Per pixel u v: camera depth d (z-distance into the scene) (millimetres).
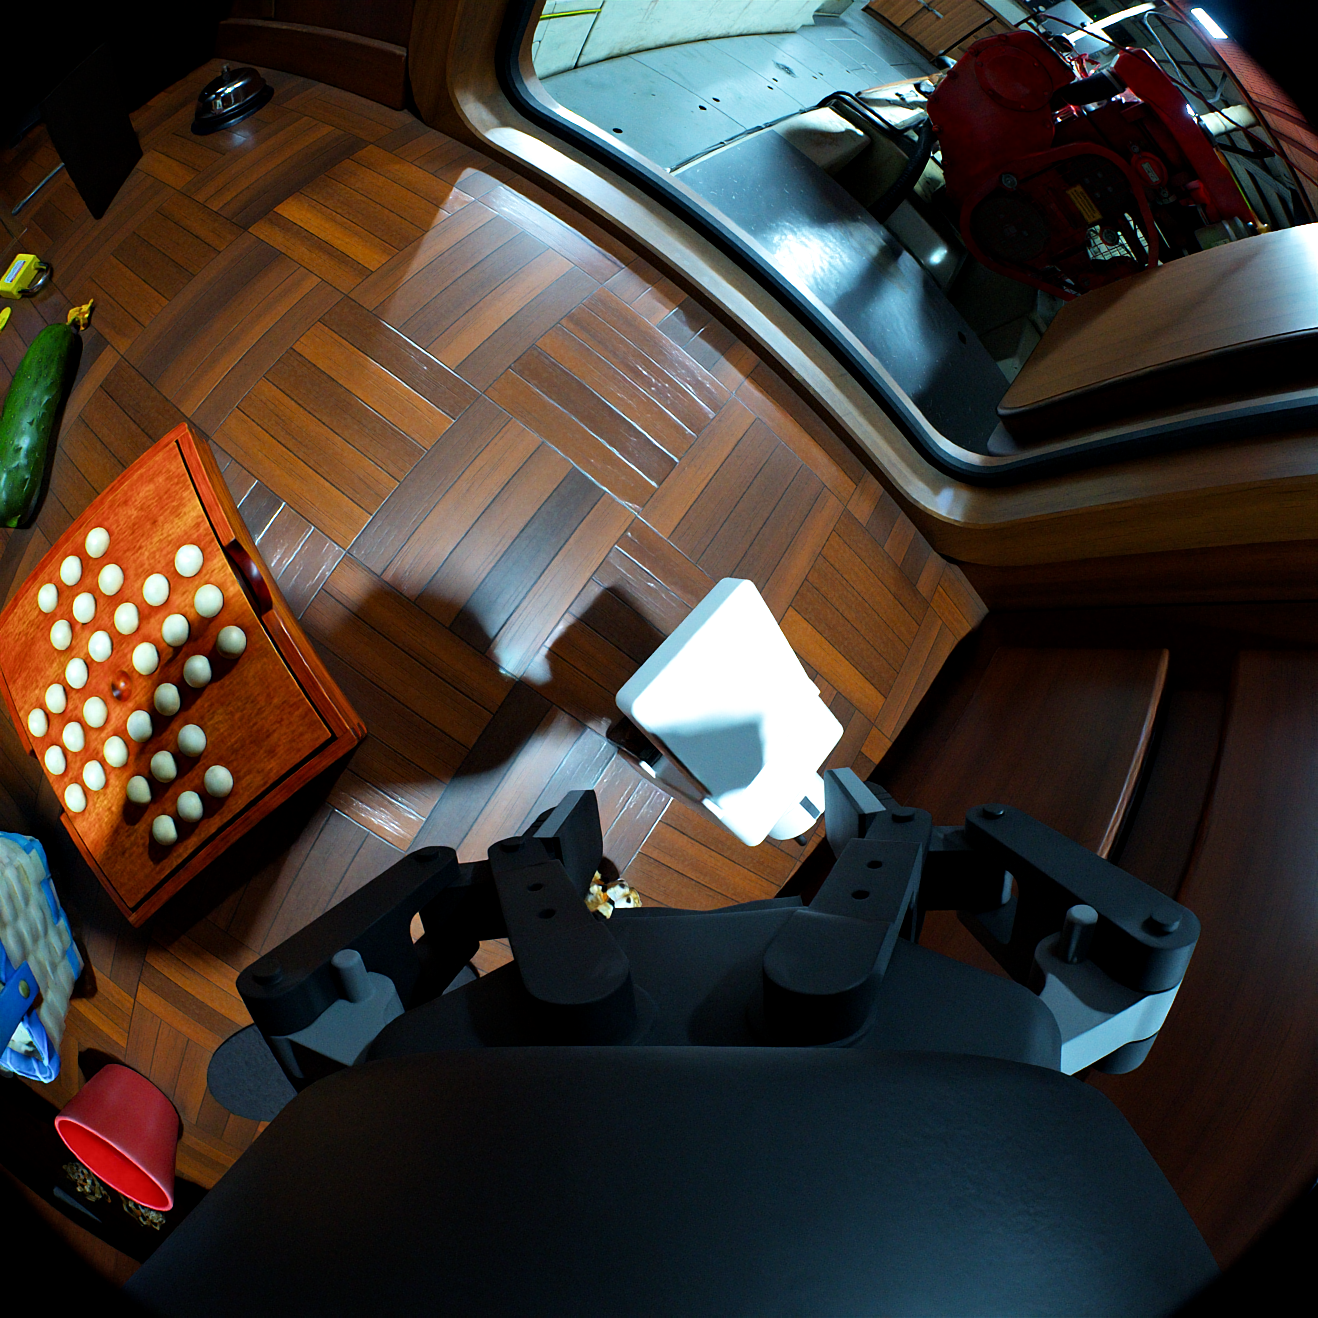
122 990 163
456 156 243
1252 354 150
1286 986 60
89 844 147
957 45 1413
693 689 161
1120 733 229
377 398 243
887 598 384
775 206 583
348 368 234
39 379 112
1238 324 165
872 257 657
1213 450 177
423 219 241
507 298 268
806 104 1116
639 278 301
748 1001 51
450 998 54
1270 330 128
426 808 259
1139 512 229
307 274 215
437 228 245
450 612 264
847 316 627
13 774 138
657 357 307
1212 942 109
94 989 149
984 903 83
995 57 357
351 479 240
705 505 322
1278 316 121
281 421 221
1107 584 309
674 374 312
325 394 230
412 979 76
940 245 1442
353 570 243
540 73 742
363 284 232
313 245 214
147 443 184
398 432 249
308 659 213
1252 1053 55
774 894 348
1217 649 211
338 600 240
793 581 348
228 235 185
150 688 170
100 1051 137
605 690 299
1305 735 115
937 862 87
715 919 71
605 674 298
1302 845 91
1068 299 731
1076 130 429
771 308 325
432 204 242
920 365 687
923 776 336
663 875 314
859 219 653
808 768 198
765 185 577
